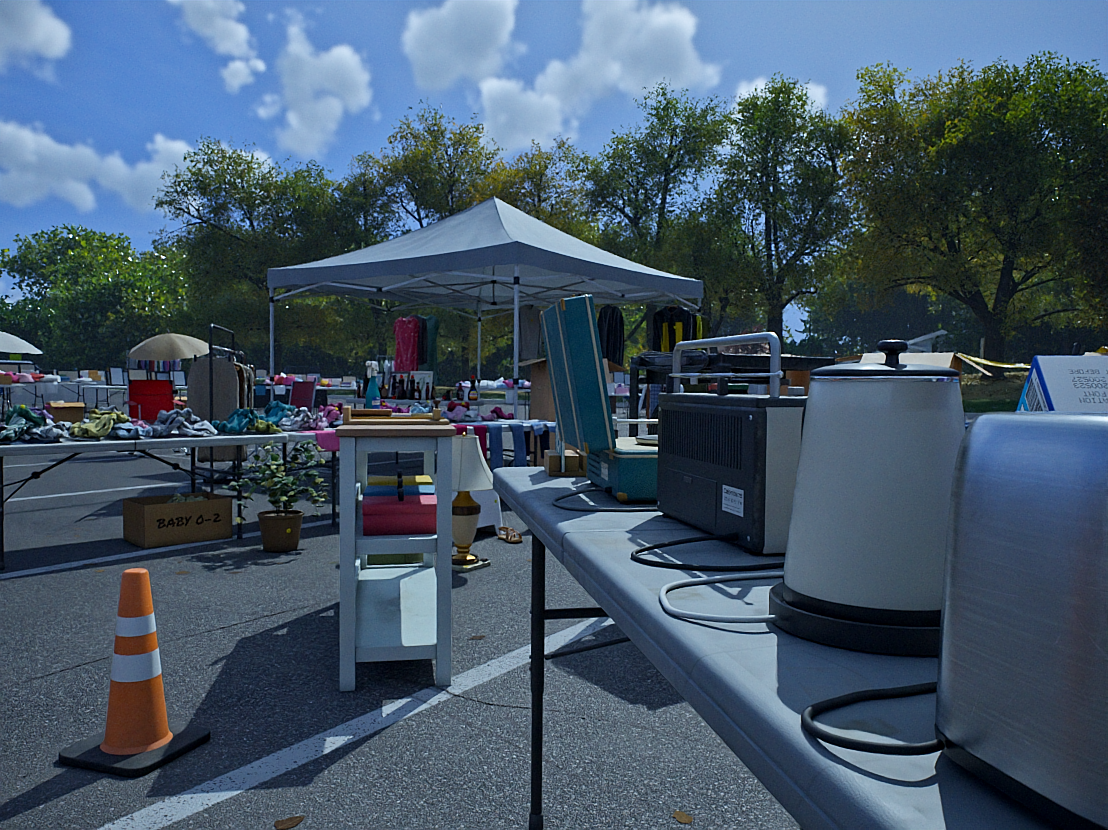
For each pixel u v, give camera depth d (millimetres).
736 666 635
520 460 6709
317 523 5738
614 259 10368
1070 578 389
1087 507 383
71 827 1836
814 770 481
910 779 456
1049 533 402
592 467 1711
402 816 1895
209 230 48520
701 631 724
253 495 7085
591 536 1164
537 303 12401
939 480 677
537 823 1828
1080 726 382
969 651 448
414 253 9232
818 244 40413
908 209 34909
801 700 568
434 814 1905
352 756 2194
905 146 36723
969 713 447
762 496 1031
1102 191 32949
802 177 40653
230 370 6862
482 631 3300
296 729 2360
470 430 6357
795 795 501
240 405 7093
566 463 1898
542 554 1808
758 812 1927
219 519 5122
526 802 1963
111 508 6310
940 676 477
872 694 569
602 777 2091
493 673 2827
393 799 1971
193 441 4880
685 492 1238
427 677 2783
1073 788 385
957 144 32986
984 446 449
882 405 684
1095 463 383
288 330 46759
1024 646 413
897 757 483
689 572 948
